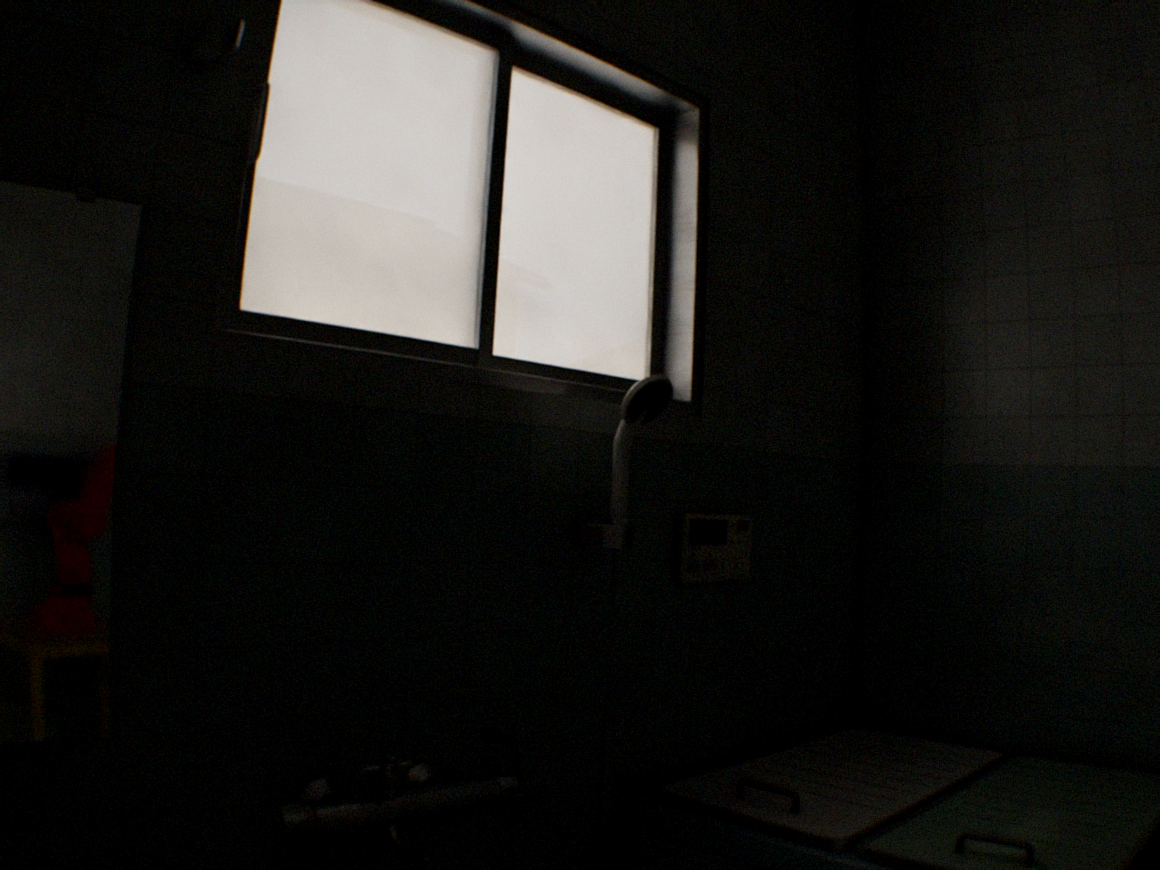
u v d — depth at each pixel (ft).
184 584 3.561
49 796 3.117
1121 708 5.523
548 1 4.902
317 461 3.986
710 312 5.836
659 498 5.497
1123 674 5.544
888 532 6.949
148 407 3.463
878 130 7.186
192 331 3.588
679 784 5.364
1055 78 6.081
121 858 3.301
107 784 3.290
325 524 4.011
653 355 5.870
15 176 3.050
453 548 4.483
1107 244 5.814
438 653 4.416
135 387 3.425
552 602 4.919
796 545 6.497
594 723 5.131
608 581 5.206
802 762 5.879
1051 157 6.122
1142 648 5.468
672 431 5.578
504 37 4.912
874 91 7.220
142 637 3.430
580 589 5.058
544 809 4.872
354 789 4.079
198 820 3.551
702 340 5.800
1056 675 5.895
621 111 5.693
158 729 3.457
